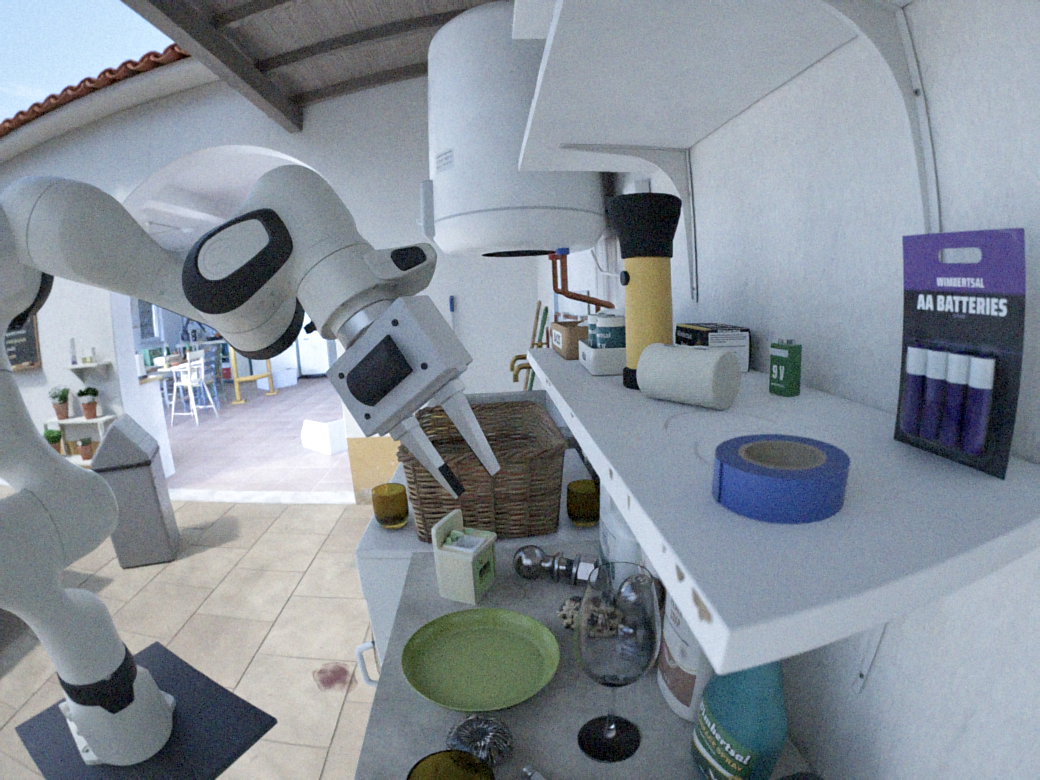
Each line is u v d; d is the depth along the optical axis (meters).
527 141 0.609
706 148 0.580
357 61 2.406
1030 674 0.141
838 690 0.328
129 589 1.868
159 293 0.448
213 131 2.662
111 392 2.893
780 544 0.152
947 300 0.196
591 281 1.399
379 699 0.500
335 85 2.608
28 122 2.244
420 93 2.737
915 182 0.240
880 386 0.314
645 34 0.318
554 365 0.616
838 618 0.115
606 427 0.322
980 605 0.196
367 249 0.420
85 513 0.417
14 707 0.879
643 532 0.193
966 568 0.119
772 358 0.389
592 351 0.518
